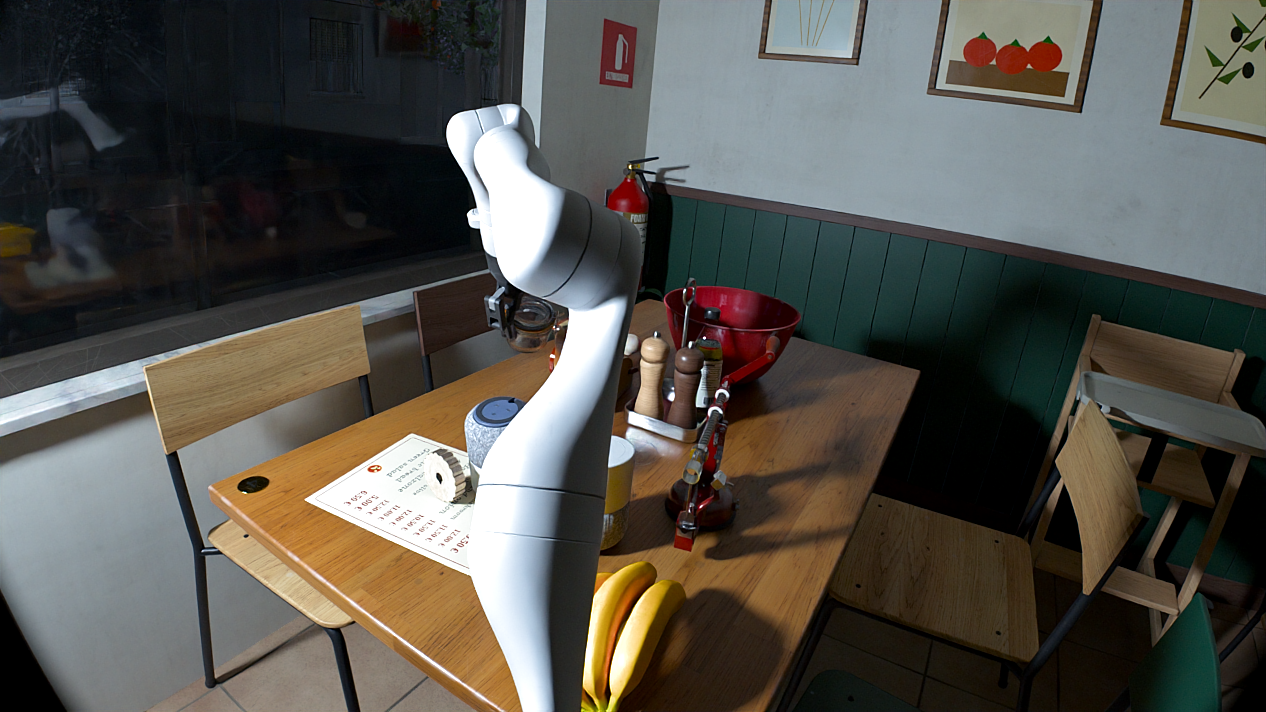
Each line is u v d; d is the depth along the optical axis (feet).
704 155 7.588
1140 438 5.331
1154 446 4.503
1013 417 6.405
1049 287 5.985
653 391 3.509
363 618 2.077
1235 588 5.482
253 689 4.076
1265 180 4.848
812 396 4.126
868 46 6.396
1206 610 2.066
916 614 3.553
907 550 4.132
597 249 1.569
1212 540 4.194
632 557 2.497
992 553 4.139
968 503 6.816
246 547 3.524
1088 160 5.604
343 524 2.491
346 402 4.832
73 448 3.137
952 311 6.508
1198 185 5.161
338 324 4.367
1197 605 2.125
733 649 2.088
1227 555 5.505
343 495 2.666
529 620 1.227
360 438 3.126
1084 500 3.561
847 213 6.824
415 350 5.352
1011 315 6.219
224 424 3.665
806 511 2.899
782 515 2.854
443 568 2.327
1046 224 5.912
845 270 6.994
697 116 7.525
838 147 6.778
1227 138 4.953
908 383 4.482
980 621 3.509
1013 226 6.071
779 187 7.205
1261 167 4.845
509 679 1.886
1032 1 5.532
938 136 6.249
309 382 4.210
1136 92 5.271
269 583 3.288
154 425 3.548
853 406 4.035
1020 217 6.020
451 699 4.283
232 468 4.073
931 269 6.531
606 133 7.119
